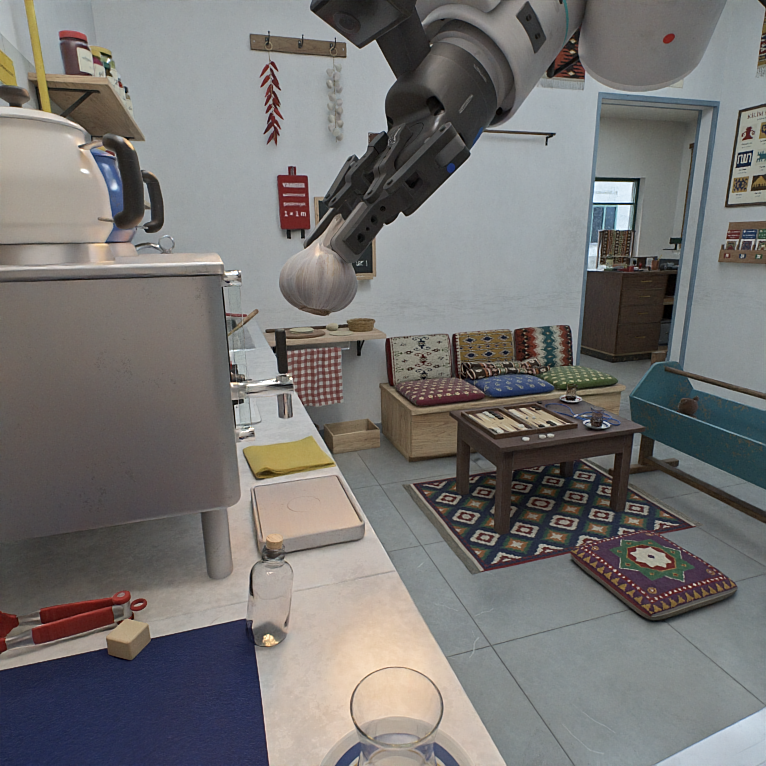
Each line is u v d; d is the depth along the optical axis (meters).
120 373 0.488
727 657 1.612
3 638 0.473
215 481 0.540
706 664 1.587
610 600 1.872
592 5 0.404
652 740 1.351
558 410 2.586
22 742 0.394
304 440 0.969
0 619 0.500
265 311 3.114
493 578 2.002
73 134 0.505
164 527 0.695
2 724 0.409
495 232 3.428
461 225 3.346
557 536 2.270
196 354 0.504
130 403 0.497
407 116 0.399
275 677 0.453
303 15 2.794
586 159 3.493
